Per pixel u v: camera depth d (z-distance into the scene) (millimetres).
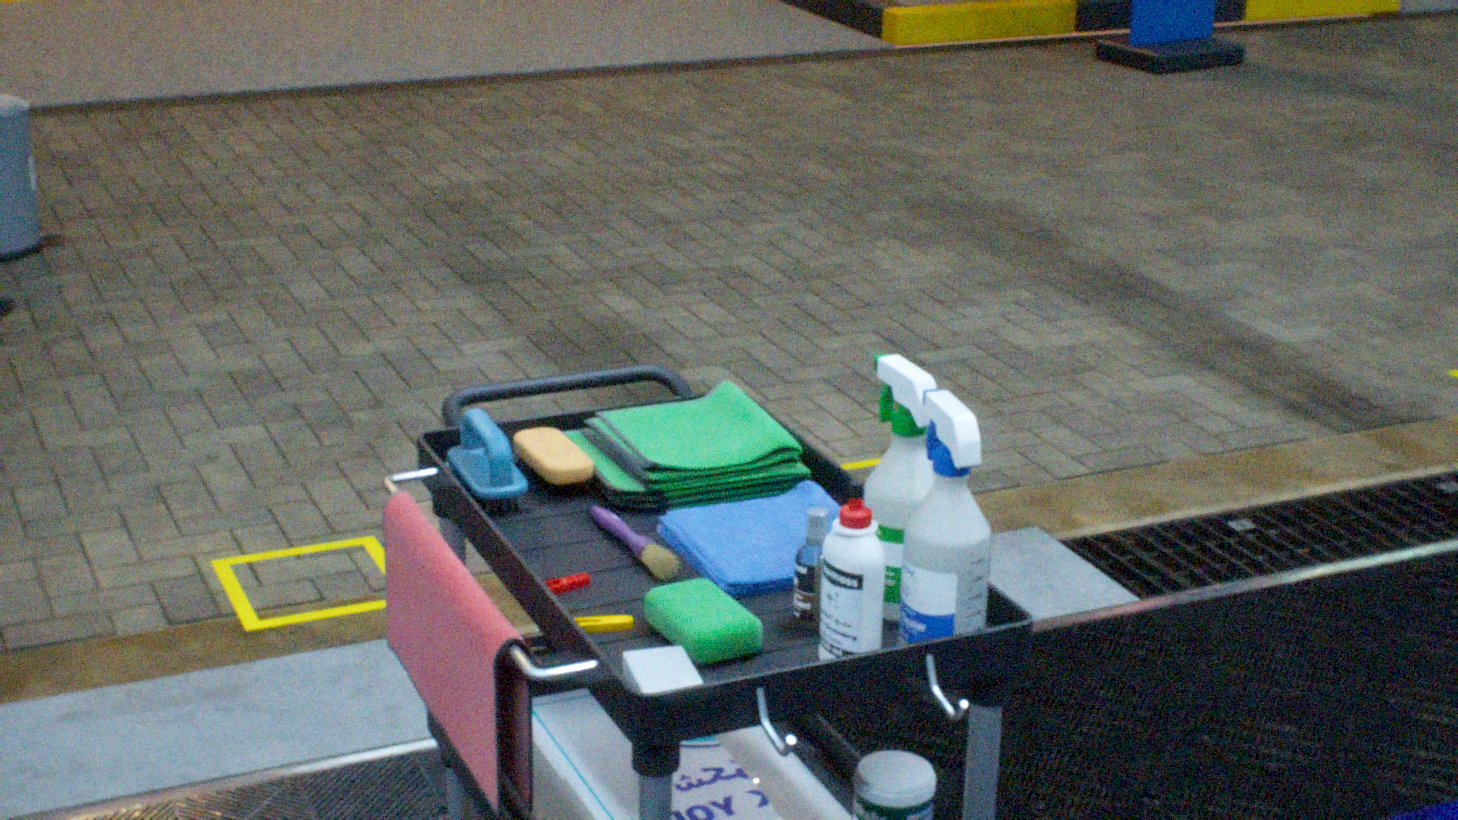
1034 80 9050
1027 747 3674
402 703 3806
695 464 2457
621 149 7756
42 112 8164
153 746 3647
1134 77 9149
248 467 4842
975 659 2086
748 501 2441
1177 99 8748
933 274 6361
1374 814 3487
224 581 4273
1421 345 5820
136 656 3964
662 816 2016
